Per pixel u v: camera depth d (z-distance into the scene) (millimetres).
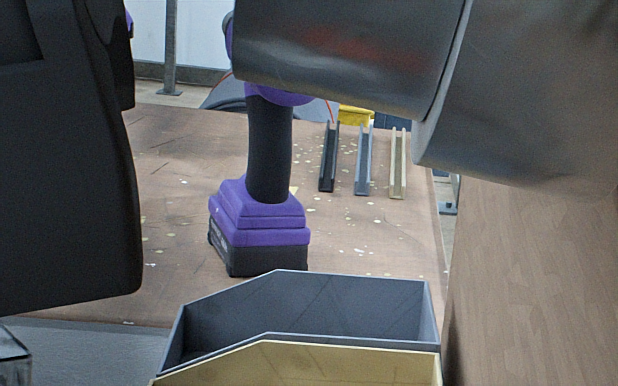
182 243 969
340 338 661
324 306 768
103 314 803
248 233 898
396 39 236
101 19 285
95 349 747
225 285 894
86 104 269
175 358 716
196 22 5480
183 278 893
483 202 642
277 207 906
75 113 270
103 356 740
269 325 766
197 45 5530
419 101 256
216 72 5545
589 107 239
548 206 427
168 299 848
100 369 721
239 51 241
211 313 753
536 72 231
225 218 917
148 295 849
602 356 318
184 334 756
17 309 317
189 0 5427
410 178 1296
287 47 239
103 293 321
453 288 777
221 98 1737
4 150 271
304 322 770
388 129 1650
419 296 780
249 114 883
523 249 479
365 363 656
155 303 837
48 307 320
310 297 763
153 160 1198
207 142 1304
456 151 255
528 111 239
